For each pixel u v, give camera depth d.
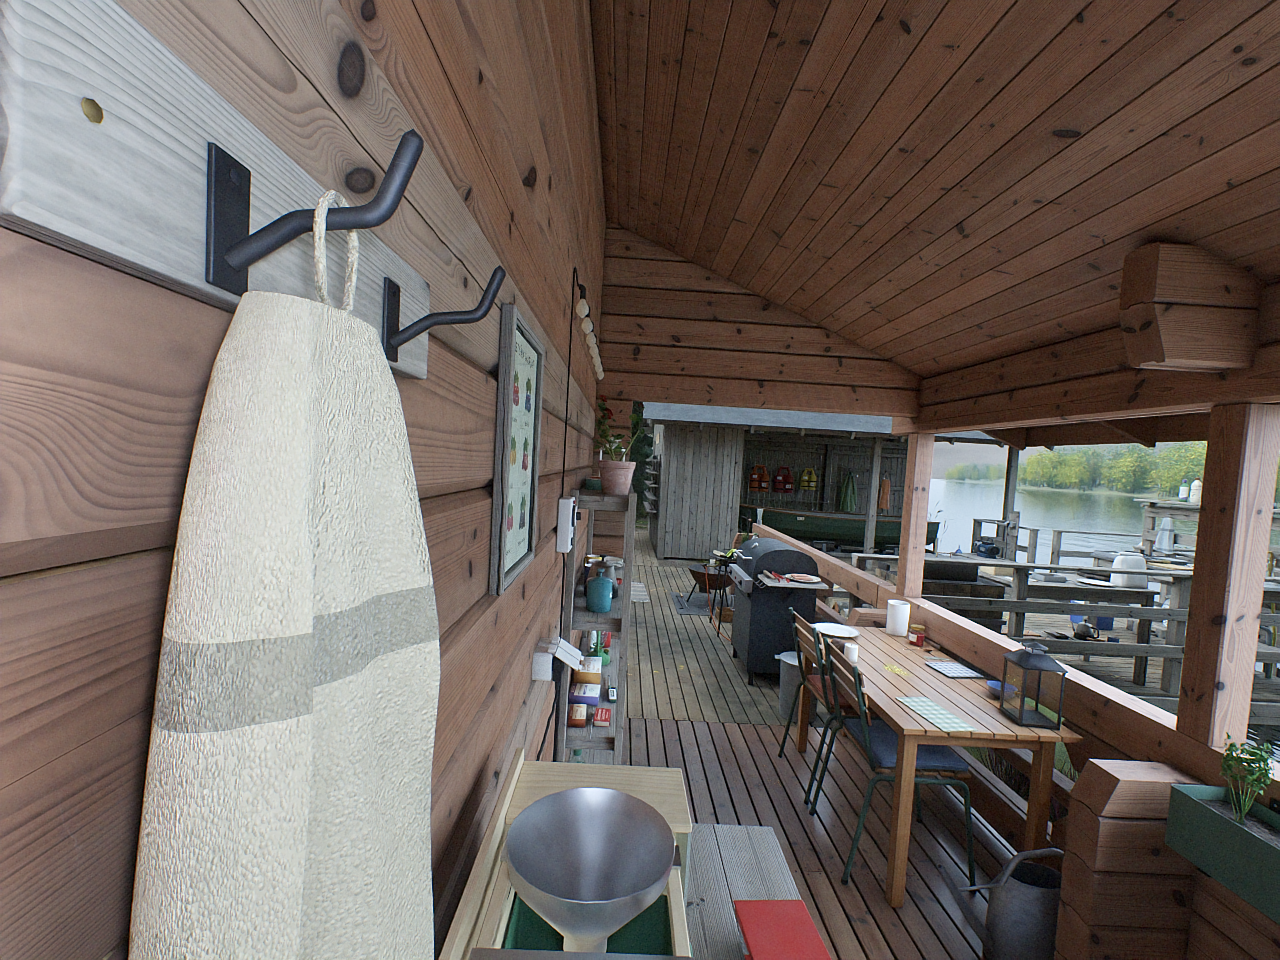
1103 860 1.632
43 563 0.193
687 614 6.025
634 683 4.081
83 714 0.199
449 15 0.523
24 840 0.181
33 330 0.175
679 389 3.316
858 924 2.018
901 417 3.551
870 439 12.903
